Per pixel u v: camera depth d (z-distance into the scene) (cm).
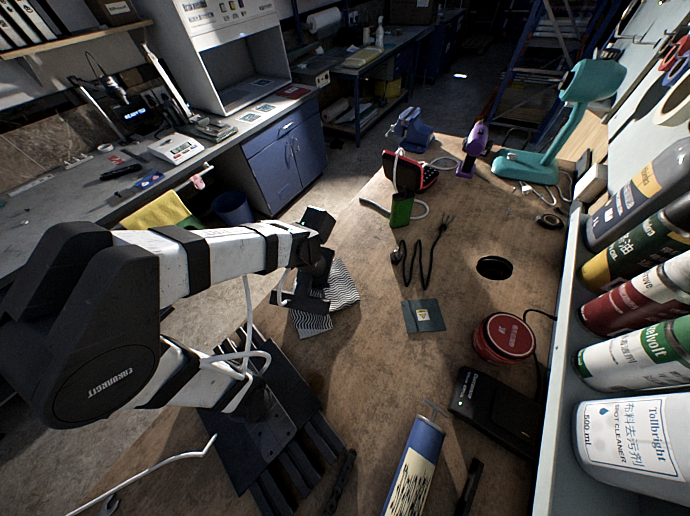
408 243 75.4
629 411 23.4
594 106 86.1
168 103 140.5
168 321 158.2
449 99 337.9
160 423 50.4
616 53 100.4
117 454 116.7
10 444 122.3
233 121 154.2
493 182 90.6
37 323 15.8
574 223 48.7
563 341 34.7
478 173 94.5
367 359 55.3
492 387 45.9
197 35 126.7
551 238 72.7
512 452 42.9
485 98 331.9
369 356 55.7
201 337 150.0
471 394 45.9
